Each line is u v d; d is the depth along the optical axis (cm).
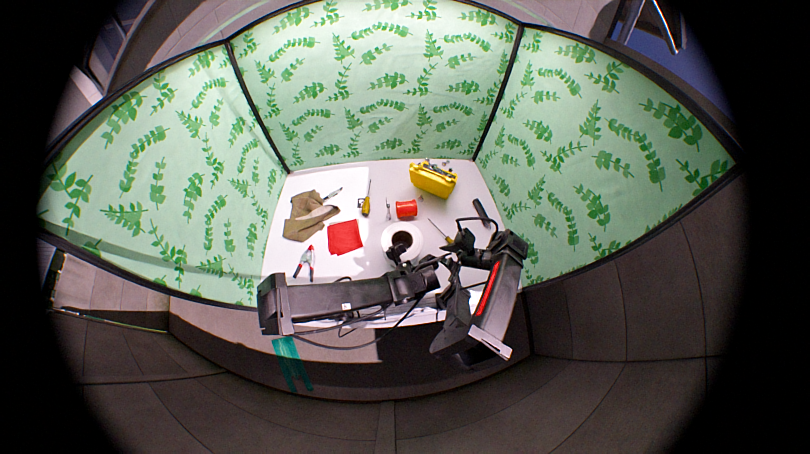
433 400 89.5
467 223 74.3
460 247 38.6
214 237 36.2
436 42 36.9
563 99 24.8
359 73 48.3
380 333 127.5
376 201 79.5
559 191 38.4
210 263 33.1
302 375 102.1
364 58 42.6
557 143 34.5
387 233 60.0
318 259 65.7
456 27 29.6
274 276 18.3
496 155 72.1
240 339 108.3
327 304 21.4
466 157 94.3
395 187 83.7
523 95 41.6
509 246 28.1
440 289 60.6
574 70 14.6
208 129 27.4
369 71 48.0
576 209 32.0
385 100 61.0
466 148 87.8
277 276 18.5
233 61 23.2
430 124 73.7
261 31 19.1
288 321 16.3
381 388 102.5
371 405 90.1
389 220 74.7
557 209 40.3
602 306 45.8
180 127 15.4
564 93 23.2
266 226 69.0
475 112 65.9
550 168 40.6
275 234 70.7
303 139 72.6
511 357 108.5
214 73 18.7
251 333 114.7
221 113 31.0
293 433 37.9
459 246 38.5
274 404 63.9
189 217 25.4
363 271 63.9
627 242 13.5
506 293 22.1
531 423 26.1
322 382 101.4
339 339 123.5
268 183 70.5
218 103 27.5
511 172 63.3
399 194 81.6
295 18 20.3
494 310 20.1
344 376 106.7
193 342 83.8
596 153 20.5
